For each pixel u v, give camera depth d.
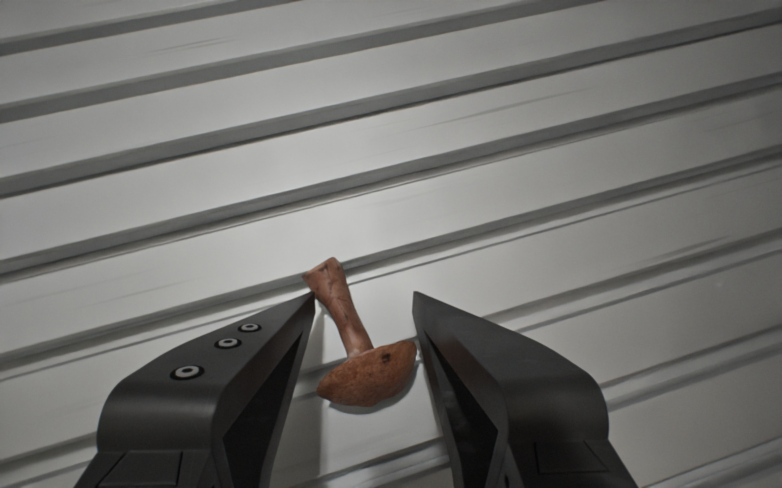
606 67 0.195
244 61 0.189
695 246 0.170
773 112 0.191
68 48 0.184
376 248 0.163
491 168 0.176
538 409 0.069
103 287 0.154
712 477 0.152
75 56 0.183
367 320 0.155
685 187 0.191
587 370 0.153
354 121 0.180
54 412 0.141
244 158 0.172
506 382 0.072
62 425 0.140
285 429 0.143
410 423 0.145
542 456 0.067
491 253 0.165
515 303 0.159
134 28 0.197
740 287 0.165
